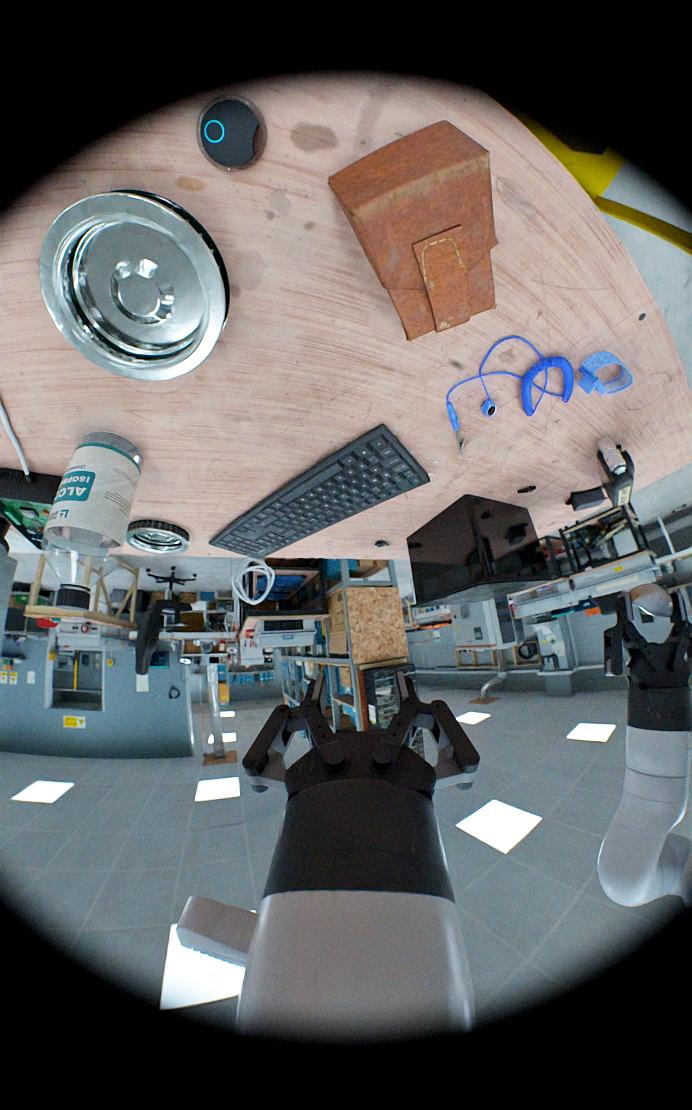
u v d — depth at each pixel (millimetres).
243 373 204
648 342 148
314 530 505
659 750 146
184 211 78
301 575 2562
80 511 188
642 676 195
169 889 1014
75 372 151
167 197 68
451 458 358
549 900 745
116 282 100
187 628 4318
